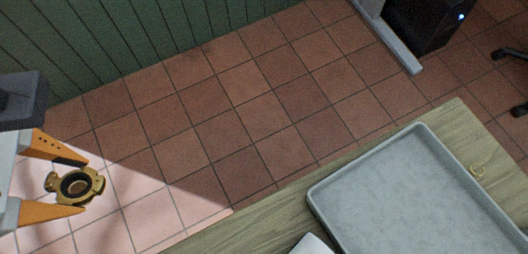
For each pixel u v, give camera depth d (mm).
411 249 450
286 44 1720
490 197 446
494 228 459
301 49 1707
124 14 1363
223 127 1538
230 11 1633
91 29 1348
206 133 1527
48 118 1564
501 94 1595
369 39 1729
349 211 470
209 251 455
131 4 1343
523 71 1645
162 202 1404
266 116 1558
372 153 483
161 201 1405
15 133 303
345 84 1623
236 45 1721
